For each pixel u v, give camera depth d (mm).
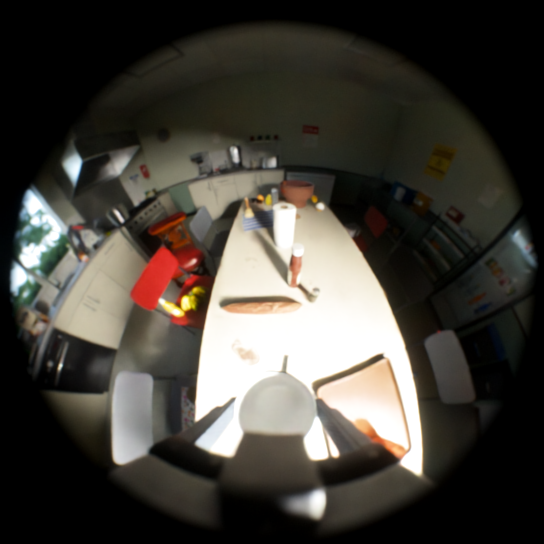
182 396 477
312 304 511
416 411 200
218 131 1376
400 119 811
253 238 778
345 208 2752
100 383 491
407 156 1136
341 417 78
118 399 197
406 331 1017
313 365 376
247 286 571
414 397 236
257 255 685
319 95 889
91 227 620
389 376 309
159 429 515
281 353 405
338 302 510
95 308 686
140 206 1378
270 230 826
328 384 319
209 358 391
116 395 198
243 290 559
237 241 768
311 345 417
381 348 379
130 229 1084
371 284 556
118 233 983
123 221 981
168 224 1017
